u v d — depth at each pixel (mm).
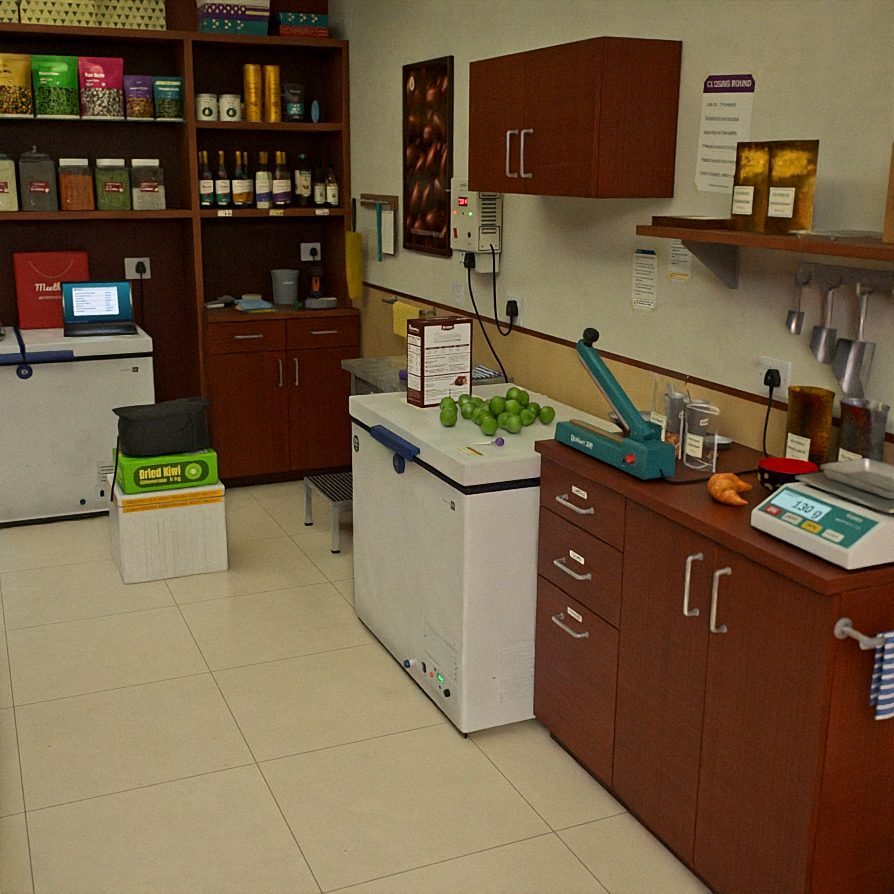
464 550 2966
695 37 2904
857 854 2135
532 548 3045
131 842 2653
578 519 2766
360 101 5308
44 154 5000
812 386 2558
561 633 2907
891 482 2148
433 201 4583
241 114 5438
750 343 2814
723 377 2929
